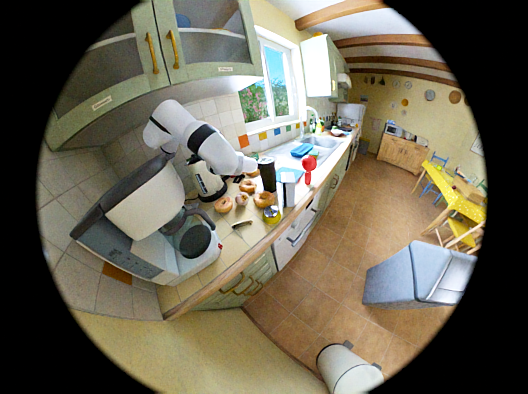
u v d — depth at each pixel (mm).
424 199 901
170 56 131
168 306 179
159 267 178
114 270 115
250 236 367
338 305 572
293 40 557
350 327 382
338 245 1024
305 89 1017
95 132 109
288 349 380
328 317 520
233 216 450
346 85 985
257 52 278
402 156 1562
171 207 170
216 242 320
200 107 500
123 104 123
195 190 672
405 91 831
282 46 639
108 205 83
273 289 838
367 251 846
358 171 1980
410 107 946
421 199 936
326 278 803
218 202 490
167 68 149
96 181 161
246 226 402
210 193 531
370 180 1686
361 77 1460
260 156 901
